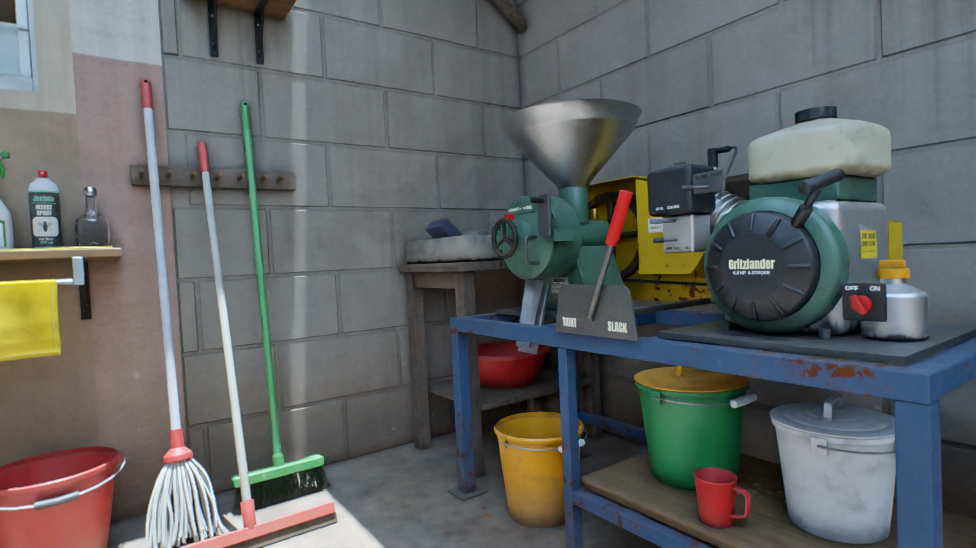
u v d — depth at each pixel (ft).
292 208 6.223
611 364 6.994
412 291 6.747
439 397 7.323
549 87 7.647
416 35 7.159
